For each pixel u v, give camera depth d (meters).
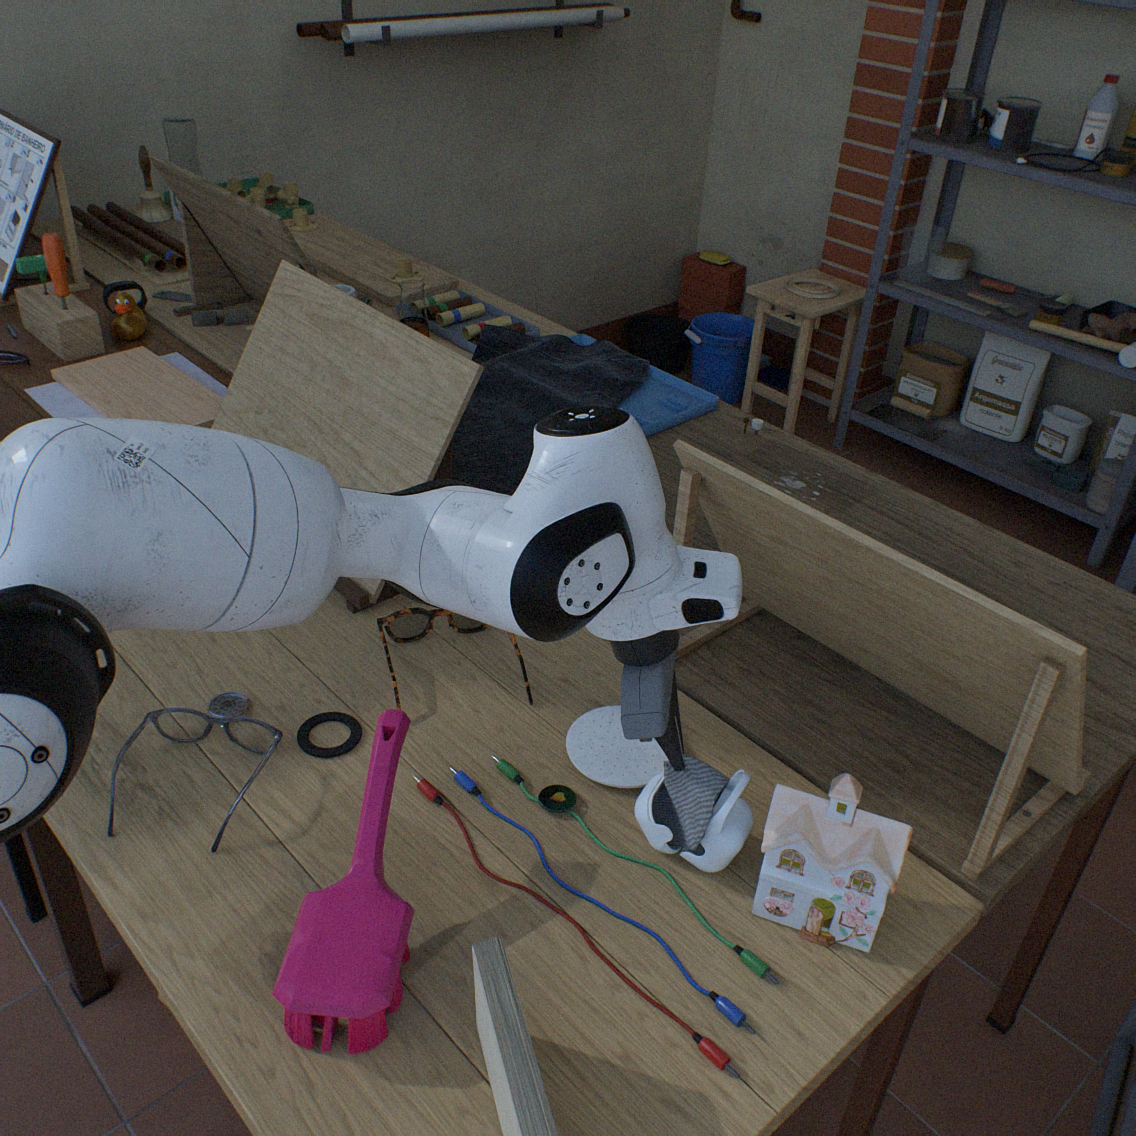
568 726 1.160
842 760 1.138
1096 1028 1.793
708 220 3.980
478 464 1.620
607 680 1.226
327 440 1.391
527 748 1.130
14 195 2.043
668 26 3.489
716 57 3.696
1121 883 2.049
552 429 0.775
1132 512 2.938
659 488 0.811
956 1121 1.649
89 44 2.383
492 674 1.225
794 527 1.061
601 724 1.148
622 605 0.828
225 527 0.542
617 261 3.812
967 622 0.953
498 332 1.978
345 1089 0.817
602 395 1.791
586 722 1.149
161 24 2.464
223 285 2.068
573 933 0.943
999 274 3.232
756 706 1.202
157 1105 1.609
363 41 2.641
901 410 3.397
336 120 2.857
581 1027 0.869
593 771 1.090
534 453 0.778
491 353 1.946
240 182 2.557
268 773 1.082
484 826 1.039
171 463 0.531
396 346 1.338
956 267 3.176
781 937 0.950
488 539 0.751
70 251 2.078
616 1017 0.878
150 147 2.568
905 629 1.066
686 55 3.598
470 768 1.102
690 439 1.728
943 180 3.214
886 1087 1.303
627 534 0.771
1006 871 1.025
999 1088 1.697
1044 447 3.172
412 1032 0.859
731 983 0.910
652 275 3.969
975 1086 1.698
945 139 2.904
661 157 3.731
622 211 3.720
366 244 2.369
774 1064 0.851
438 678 1.215
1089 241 3.008
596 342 1.982
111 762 1.084
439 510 0.797
